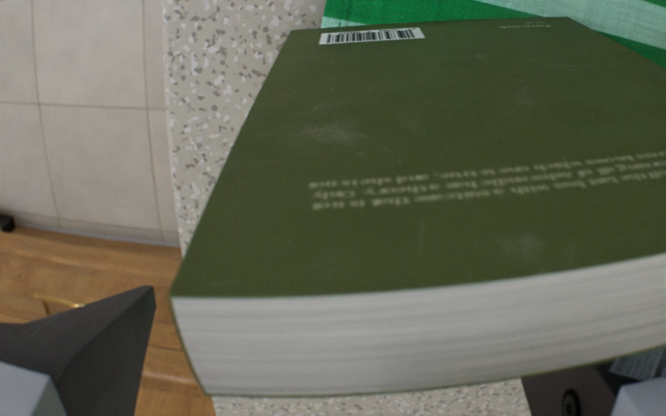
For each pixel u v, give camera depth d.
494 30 0.203
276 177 0.094
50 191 1.159
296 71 0.158
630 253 0.069
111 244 1.184
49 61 1.065
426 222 0.079
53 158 1.135
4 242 0.980
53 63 1.068
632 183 0.087
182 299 0.062
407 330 0.067
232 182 0.092
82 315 0.092
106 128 1.132
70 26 1.050
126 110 1.126
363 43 0.189
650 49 0.237
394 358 0.068
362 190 0.089
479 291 0.066
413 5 0.220
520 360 0.071
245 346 0.066
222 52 0.220
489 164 0.097
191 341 0.065
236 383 0.068
